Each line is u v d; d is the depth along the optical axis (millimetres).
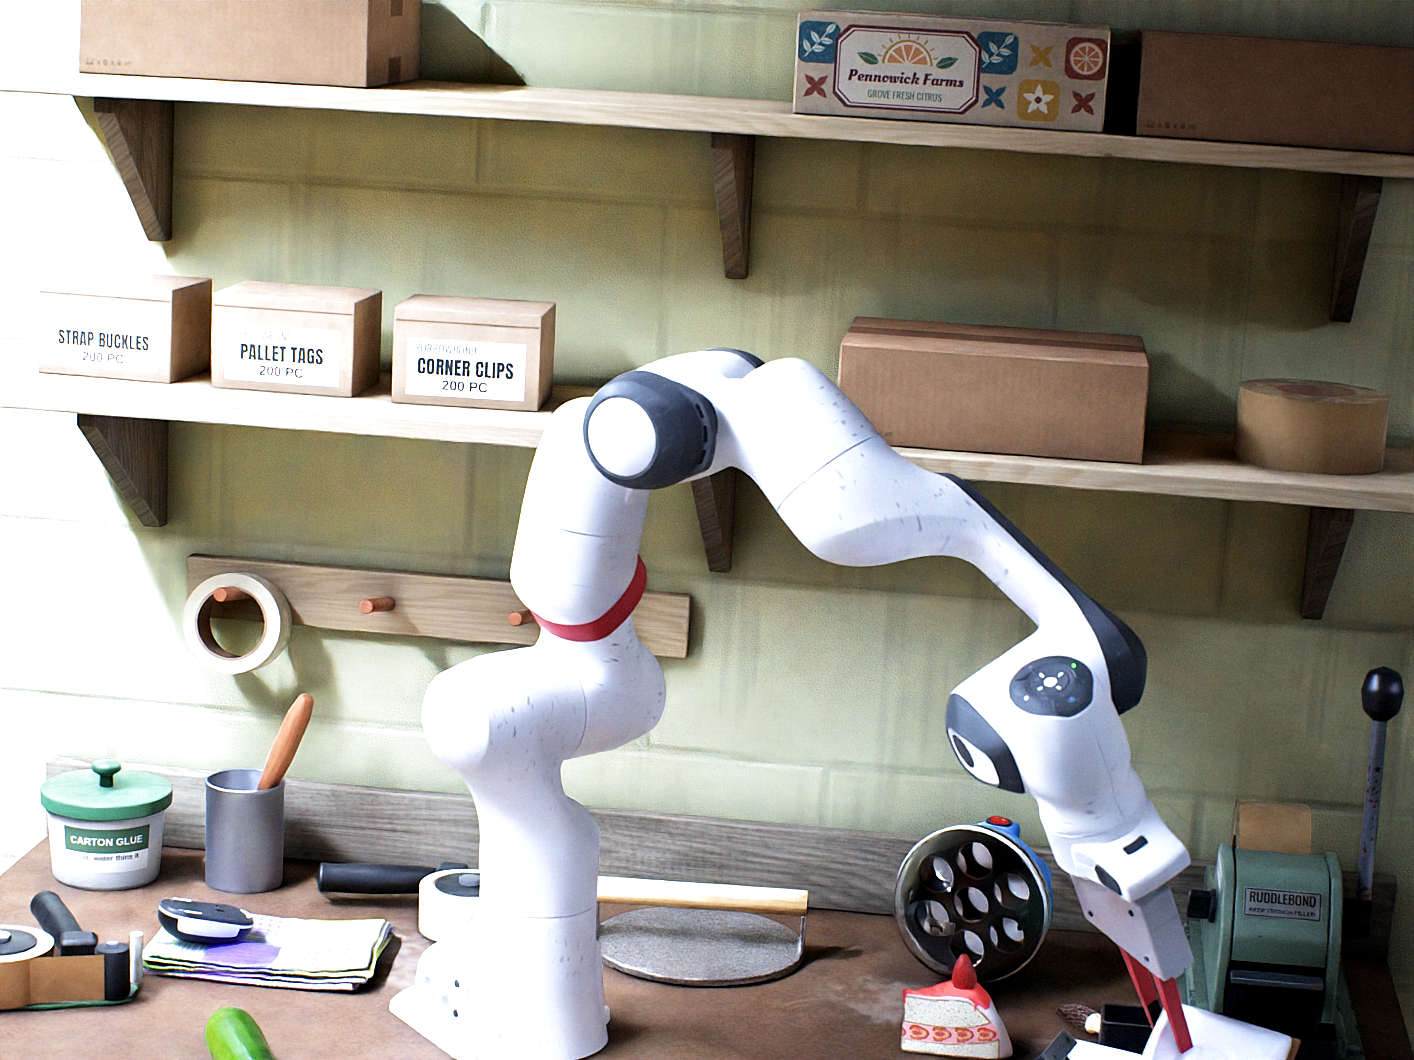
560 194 3030
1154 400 2995
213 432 3133
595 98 2843
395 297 3076
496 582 3103
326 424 2832
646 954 2927
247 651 3180
